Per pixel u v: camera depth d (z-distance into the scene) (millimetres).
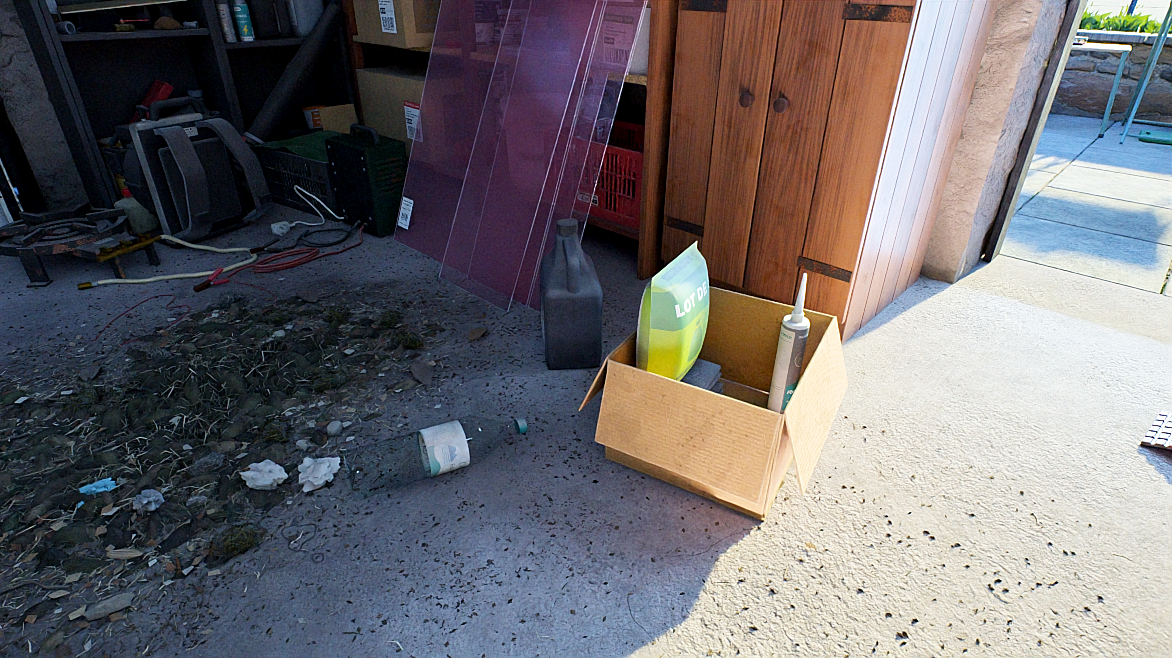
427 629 862
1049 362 1480
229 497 1073
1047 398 1353
